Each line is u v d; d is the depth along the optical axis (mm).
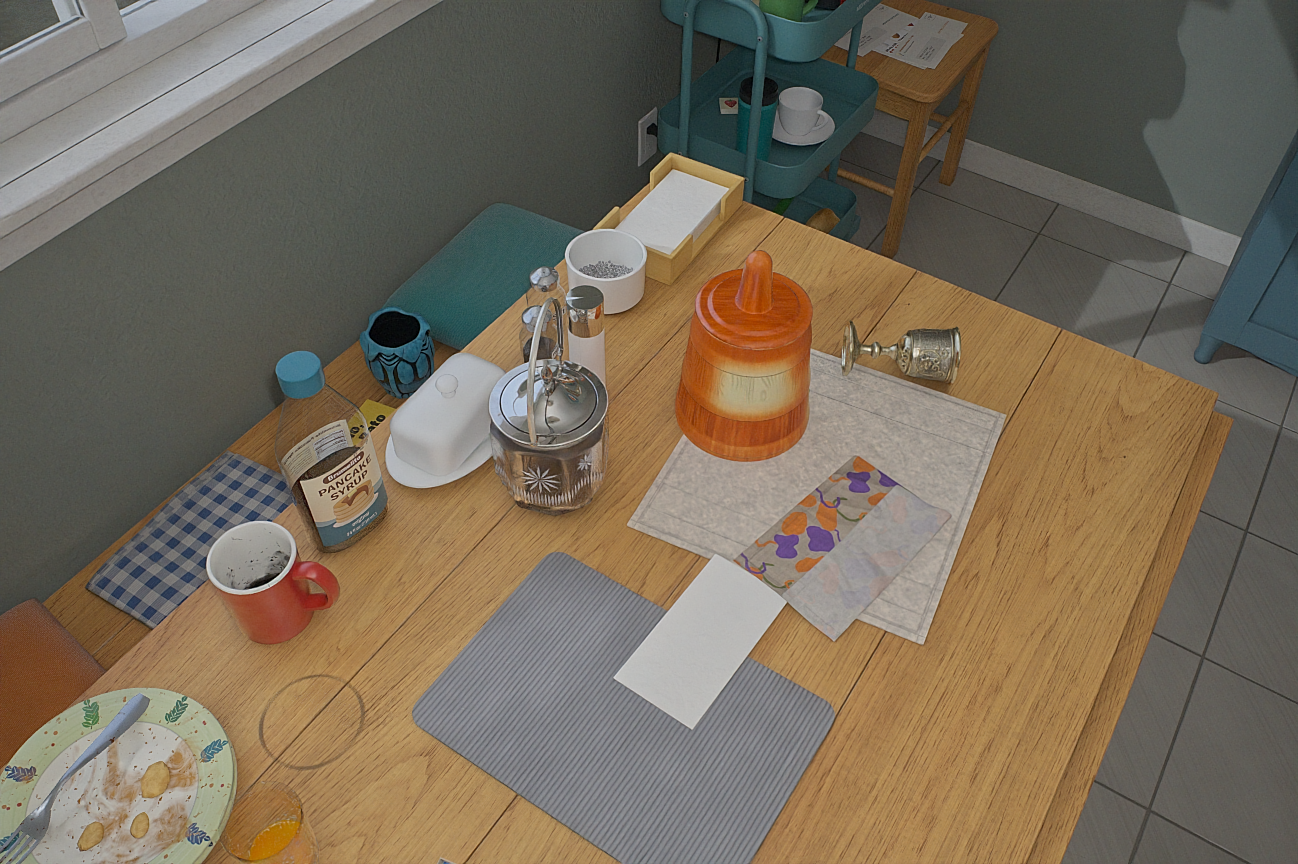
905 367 1249
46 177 1139
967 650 1040
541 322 986
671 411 1241
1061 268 2596
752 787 941
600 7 1951
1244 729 1798
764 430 1159
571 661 1021
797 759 959
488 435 1202
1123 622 1063
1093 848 1661
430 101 1666
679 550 1113
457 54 1672
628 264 1383
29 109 1191
